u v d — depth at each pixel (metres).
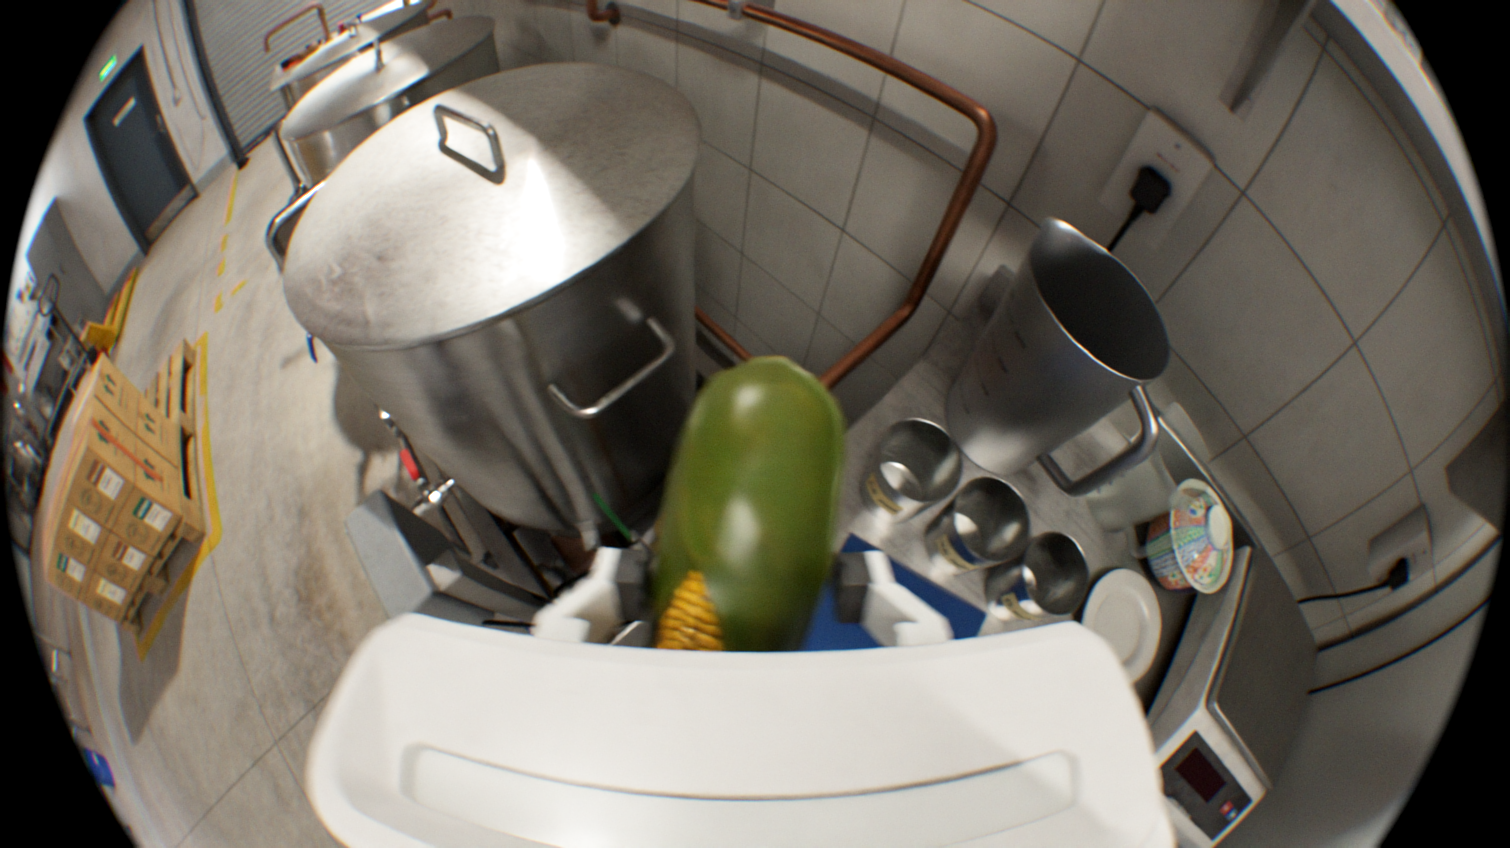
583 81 0.518
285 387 1.342
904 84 0.485
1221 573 0.345
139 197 1.309
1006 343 0.359
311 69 0.704
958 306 0.648
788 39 0.546
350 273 0.345
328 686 0.911
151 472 0.740
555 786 0.075
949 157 0.512
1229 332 0.347
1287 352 0.290
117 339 1.264
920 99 0.485
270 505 1.126
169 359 1.162
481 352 0.374
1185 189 0.287
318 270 0.347
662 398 0.657
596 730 0.086
